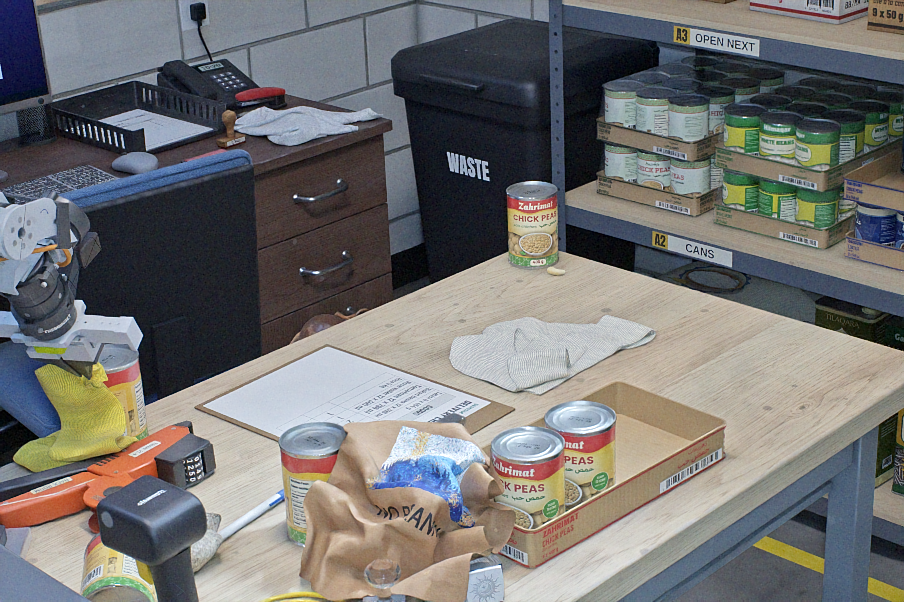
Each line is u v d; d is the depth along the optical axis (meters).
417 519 1.594
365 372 2.083
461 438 1.688
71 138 3.652
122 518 1.404
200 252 2.982
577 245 3.804
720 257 3.321
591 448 1.680
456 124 3.736
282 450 1.674
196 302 3.017
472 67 3.635
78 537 1.742
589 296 2.291
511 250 2.401
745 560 3.314
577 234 3.792
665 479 1.771
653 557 1.682
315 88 4.330
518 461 1.624
